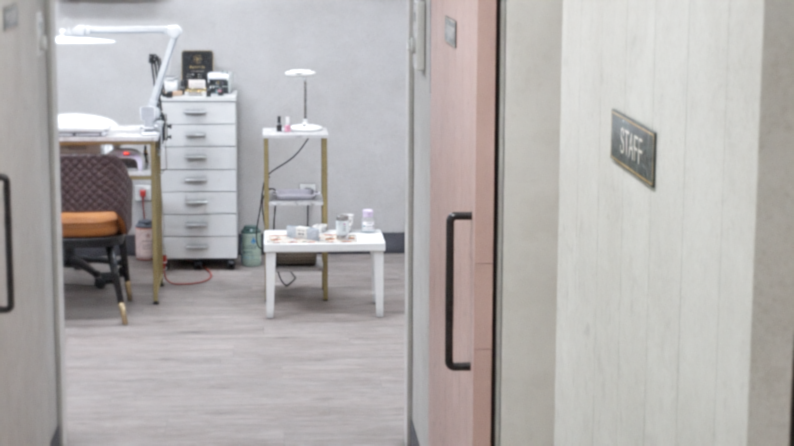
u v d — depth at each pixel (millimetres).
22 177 4723
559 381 2530
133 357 7310
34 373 4926
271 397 6708
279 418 6427
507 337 3622
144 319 8002
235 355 7350
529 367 3636
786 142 1487
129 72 9339
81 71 9321
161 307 8250
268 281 7996
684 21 1746
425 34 5364
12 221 4535
